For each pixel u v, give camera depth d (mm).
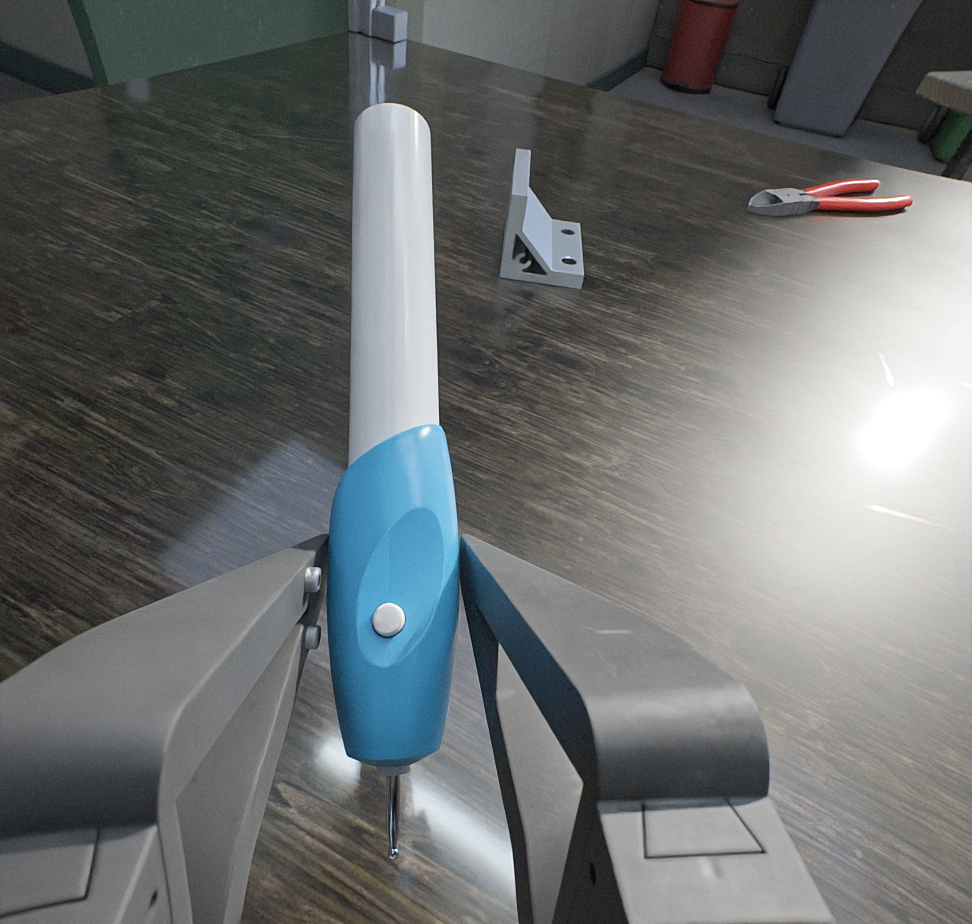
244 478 253
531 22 2463
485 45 2212
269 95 569
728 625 231
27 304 314
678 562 249
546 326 359
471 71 703
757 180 567
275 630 102
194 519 236
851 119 3436
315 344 320
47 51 2481
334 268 375
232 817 95
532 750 107
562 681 79
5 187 392
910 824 190
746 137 654
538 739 109
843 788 195
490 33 2212
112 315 316
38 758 63
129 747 64
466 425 291
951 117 3377
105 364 290
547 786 103
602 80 3469
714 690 75
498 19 2225
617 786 70
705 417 317
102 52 1333
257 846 166
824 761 200
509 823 106
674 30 3740
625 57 3731
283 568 114
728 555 255
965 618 247
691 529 262
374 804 176
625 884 63
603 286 399
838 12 3189
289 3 1681
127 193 408
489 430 290
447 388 309
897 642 235
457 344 336
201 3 1474
